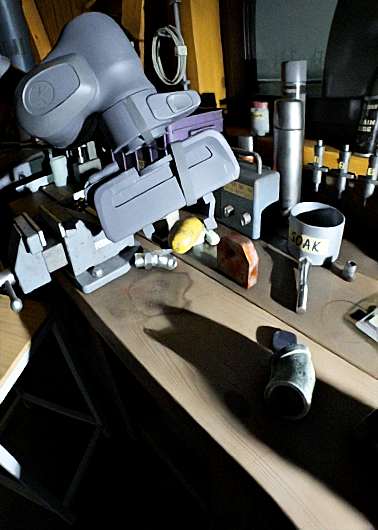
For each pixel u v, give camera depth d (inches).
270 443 10.44
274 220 23.69
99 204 14.81
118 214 14.95
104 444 43.44
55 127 12.90
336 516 8.29
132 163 33.48
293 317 15.94
